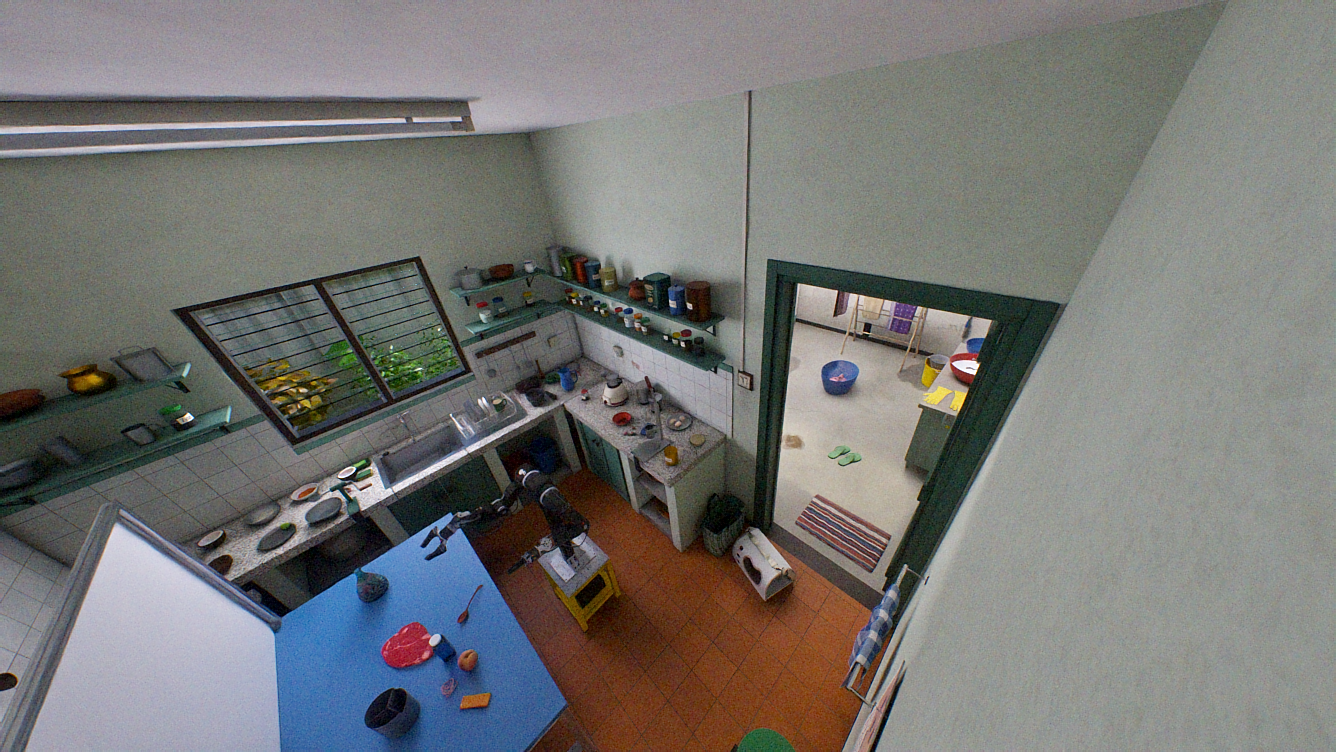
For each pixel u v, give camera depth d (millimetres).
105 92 683
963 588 617
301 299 3670
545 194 3030
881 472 3341
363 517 2343
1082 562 238
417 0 425
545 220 3124
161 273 1855
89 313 1750
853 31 740
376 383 2700
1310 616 97
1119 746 139
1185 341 241
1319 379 128
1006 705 250
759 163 1624
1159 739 124
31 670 920
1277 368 150
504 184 2813
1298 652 96
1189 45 812
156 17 408
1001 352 1296
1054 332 1119
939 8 640
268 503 2382
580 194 2681
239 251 2009
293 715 1581
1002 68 1016
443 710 1555
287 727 1548
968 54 1049
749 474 2694
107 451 1864
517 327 3256
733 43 747
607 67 859
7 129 933
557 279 3063
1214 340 206
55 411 1643
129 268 1786
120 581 1280
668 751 1913
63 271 1669
